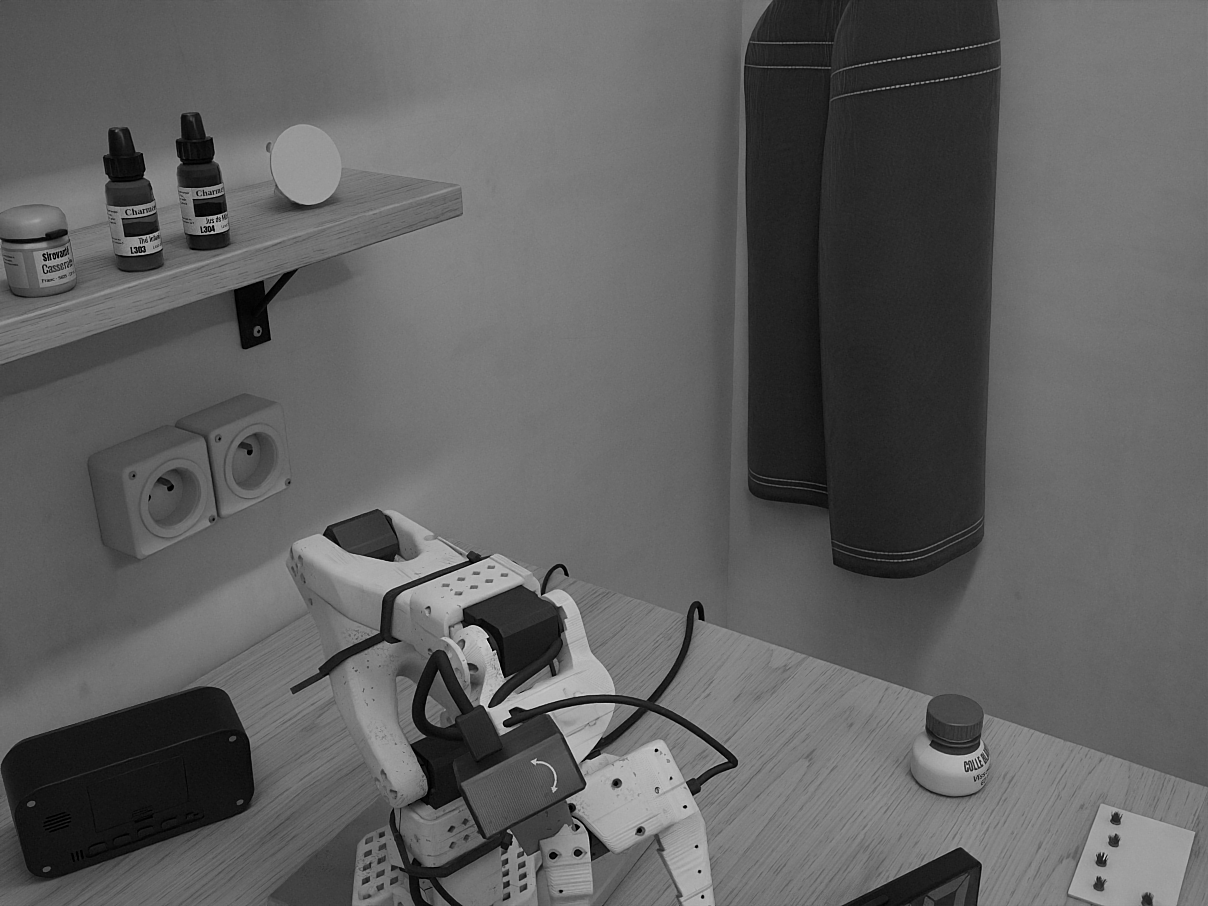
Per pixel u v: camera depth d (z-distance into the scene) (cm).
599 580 143.8
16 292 67.9
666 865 54.4
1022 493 143.4
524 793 47.3
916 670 159.5
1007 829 79.9
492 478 123.2
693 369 151.0
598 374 134.4
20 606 83.9
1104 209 128.1
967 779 81.9
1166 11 118.9
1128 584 140.2
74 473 85.0
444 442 116.0
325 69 95.1
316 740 89.2
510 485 125.8
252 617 101.2
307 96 94.3
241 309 92.9
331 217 82.5
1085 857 77.2
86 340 83.6
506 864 73.6
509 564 59.4
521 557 130.1
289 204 85.9
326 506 105.3
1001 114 130.5
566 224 124.0
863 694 93.1
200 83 86.5
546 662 55.8
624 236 132.8
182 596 94.9
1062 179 129.3
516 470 126.1
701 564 163.8
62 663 87.5
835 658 165.8
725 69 142.1
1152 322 129.2
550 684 55.0
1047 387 137.6
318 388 101.6
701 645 99.2
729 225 150.5
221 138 88.8
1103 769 85.0
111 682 91.3
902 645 159.4
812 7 133.7
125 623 91.1
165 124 84.9
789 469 153.8
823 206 135.7
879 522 136.9
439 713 91.8
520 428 125.1
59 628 86.7
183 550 94.0
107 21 79.9
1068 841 78.8
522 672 55.0
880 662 162.1
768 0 140.2
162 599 93.4
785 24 136.6
